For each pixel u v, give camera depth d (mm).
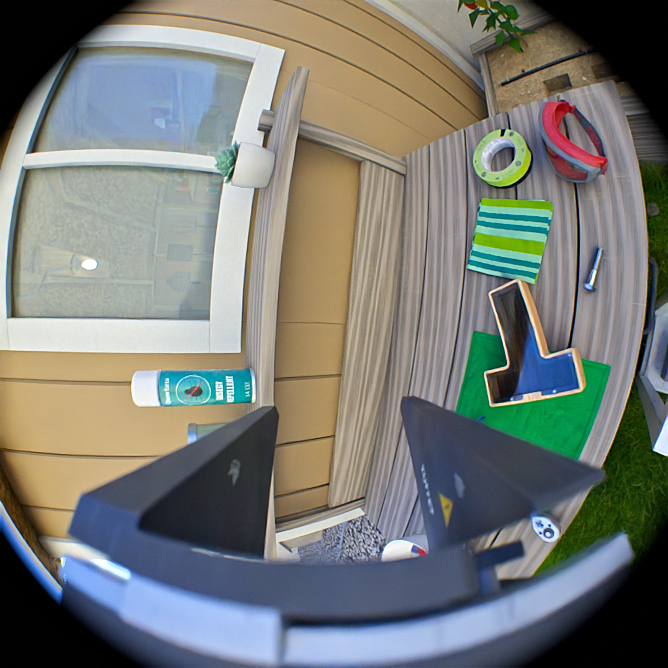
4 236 230
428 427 81
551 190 297
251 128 451
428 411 89
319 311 639
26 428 309
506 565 312
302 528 721
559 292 309
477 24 544
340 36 489
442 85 716
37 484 316
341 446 679
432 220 551
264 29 391
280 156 343
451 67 728
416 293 609
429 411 89
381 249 628
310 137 478
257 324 413
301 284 604
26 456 304
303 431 677
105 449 423
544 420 322
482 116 865
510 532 330
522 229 356
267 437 105
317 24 446
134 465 463
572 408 281
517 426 366
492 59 613
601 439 231
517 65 531
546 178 300
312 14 427
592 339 261
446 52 680
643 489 399
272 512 448
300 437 676
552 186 294
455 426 68
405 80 631
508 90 611
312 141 494
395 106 633
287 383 630
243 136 448
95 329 380
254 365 437
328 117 546
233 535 58
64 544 329
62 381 359
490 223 413
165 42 284
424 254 582
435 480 72
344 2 450
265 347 390
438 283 546
